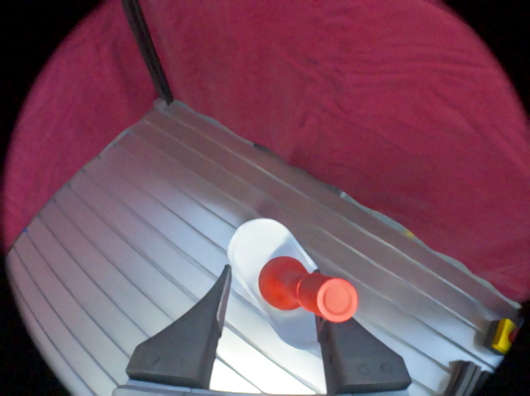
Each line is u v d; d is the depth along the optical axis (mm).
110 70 542
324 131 486
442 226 482
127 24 508
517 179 304
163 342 103
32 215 557
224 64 492
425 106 323
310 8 304
